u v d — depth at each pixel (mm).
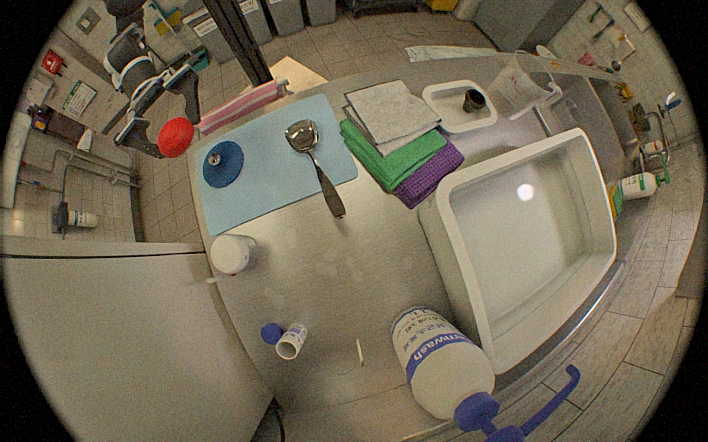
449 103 364
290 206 346
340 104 363
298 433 244
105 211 814
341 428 243
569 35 692
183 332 242
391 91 357
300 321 329
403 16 1370
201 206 345
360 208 346
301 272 336
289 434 242
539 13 663
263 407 312
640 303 111
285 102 364
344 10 1372
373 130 327
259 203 341
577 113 538
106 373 78
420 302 333
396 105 340
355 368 321
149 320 188
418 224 345
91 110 838
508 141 362
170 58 1142
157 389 136
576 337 196
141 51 143
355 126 344
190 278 317
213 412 197
